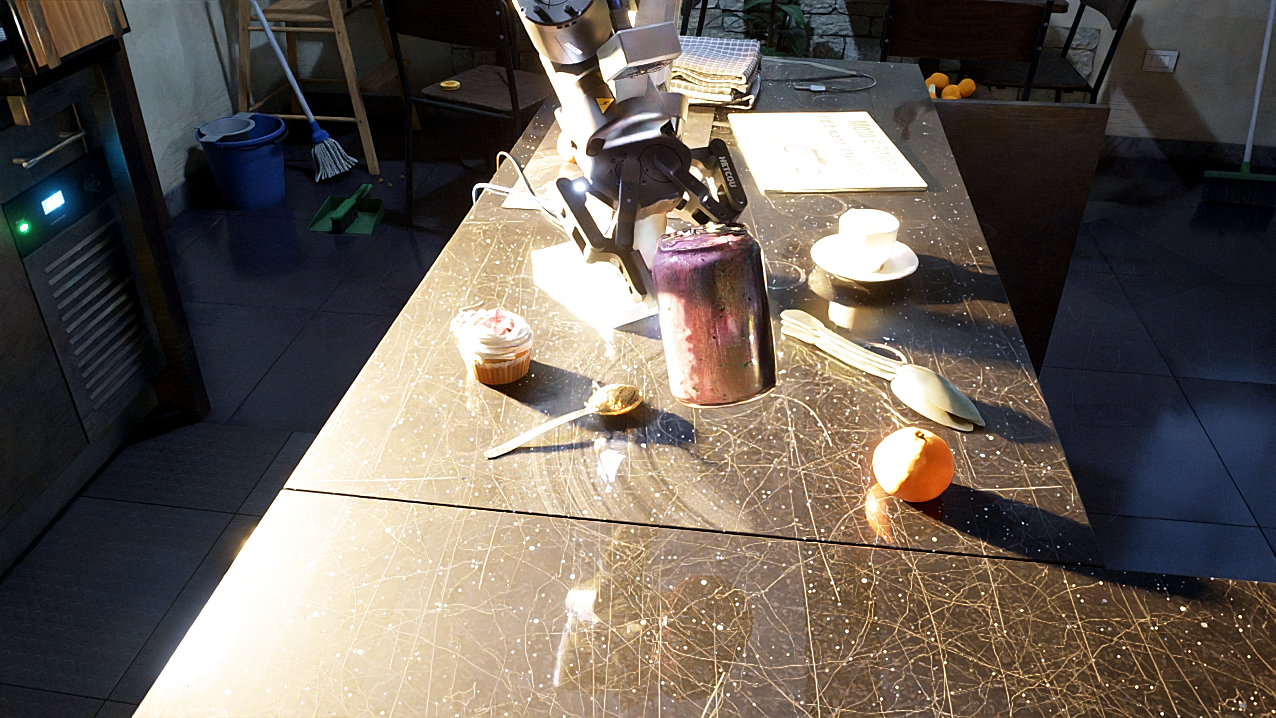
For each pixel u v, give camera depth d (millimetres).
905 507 745
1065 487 766
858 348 901
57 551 1998
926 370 857
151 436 2332
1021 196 1984
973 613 655
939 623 647
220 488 2175
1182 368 2623
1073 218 2005
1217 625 645
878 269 1059
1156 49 3720
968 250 1118
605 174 683
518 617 650
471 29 2824
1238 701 592
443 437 814
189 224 3339
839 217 1190
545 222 1170
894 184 1261
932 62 3429
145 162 3123
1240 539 2058
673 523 728
